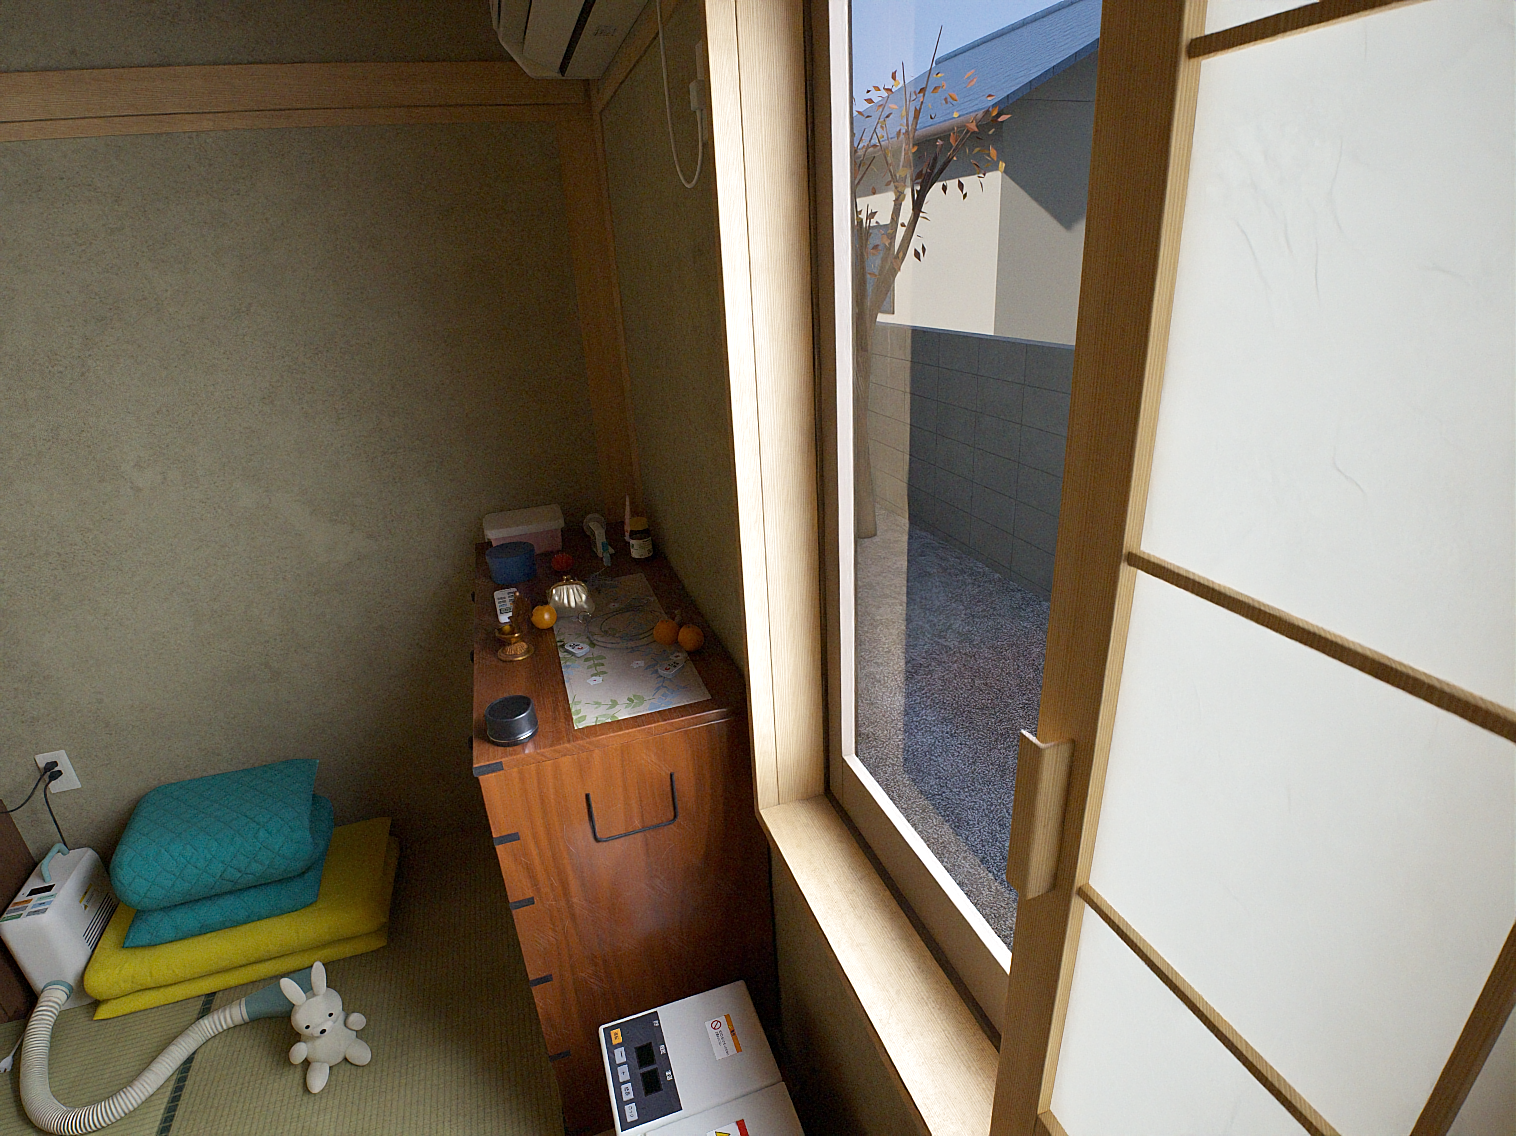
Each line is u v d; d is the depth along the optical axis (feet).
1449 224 0.779
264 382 5.935
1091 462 1.308
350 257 5.843
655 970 4.634
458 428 6.544
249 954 6.032
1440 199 0.782
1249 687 1.126
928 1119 2.530
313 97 5.357
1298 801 1.075
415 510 6.655
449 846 7.671
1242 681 1.136
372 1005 5.971
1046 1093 1.828
